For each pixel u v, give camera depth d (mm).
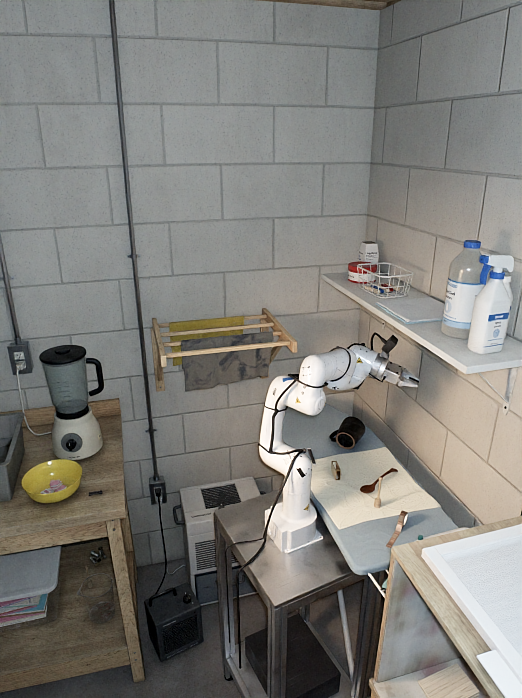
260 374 1897
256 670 1758
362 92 1887
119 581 1689
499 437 1438
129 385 2071
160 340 1766
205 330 1883
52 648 1790
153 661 1977
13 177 1678
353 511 1511
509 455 1404
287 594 1315
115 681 1896
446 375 1659
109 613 1934
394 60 1745
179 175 1822
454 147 1491
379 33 1817
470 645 764
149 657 1993
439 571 879
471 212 1452
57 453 1772
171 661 1978
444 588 867
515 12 1199
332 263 2116
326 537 1508
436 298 1668
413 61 1637
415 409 1871
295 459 1398
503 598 839
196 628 2016
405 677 1108
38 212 1739
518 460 1371
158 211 1849
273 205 1957
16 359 1853
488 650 755
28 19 1524
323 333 2229
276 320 1960
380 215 1969
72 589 2038
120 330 1976
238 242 1974
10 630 1854
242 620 2158
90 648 1794
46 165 1692
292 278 2092
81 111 1661
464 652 755
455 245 1541
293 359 2236
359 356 1489
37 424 2002
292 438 1886
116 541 1625
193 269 1965
